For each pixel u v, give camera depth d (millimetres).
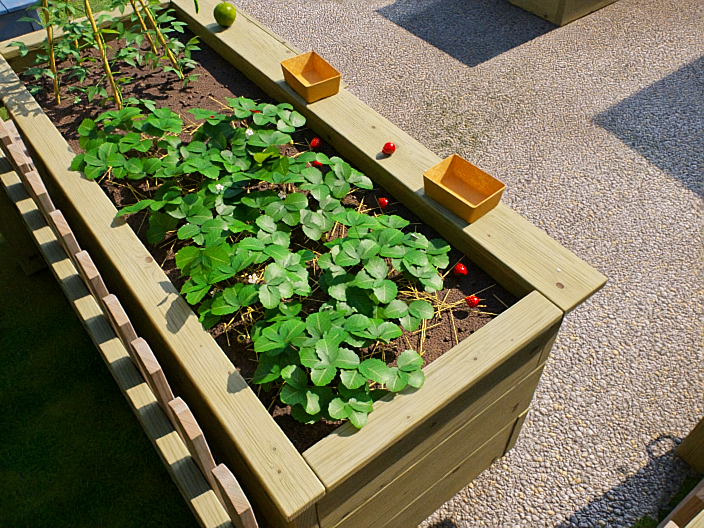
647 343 2024
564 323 2083
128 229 1412
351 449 1048
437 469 1425
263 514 1448
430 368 1153
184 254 1275
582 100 2969
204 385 1134
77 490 1716
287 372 1121
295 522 1070
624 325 2074
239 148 1581
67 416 1870
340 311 1222
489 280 1395
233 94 1925
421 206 1511
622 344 2023
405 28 3469
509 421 1578
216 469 787
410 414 1090
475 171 1461
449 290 1368
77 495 1707
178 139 1661
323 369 1068
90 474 1747
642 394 1898
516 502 1681
